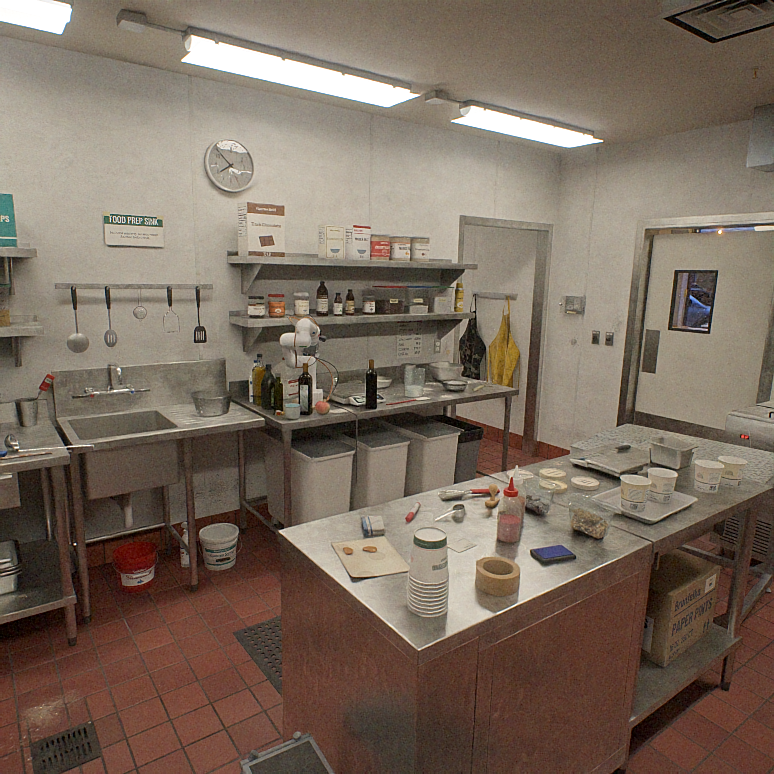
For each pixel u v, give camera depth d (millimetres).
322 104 3680
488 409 6067
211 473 3671
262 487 3900
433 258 4418
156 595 3068
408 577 1388
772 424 3287
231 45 2664
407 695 1299
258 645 2671
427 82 3229
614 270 4741
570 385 5201
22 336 2950
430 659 1269
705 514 1988
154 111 3126
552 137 4452
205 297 3458
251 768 1495
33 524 3128
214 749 2095
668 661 2222
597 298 4893
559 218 5124
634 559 1720
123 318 3213
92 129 2973
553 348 5313
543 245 5183
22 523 3096
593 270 4899
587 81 3154
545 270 5192
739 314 4104
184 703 2313
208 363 3479
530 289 5464
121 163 3076
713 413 4315
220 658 2584
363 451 3508
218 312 3519
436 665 1290
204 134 3295
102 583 3172
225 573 3305
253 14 2415
